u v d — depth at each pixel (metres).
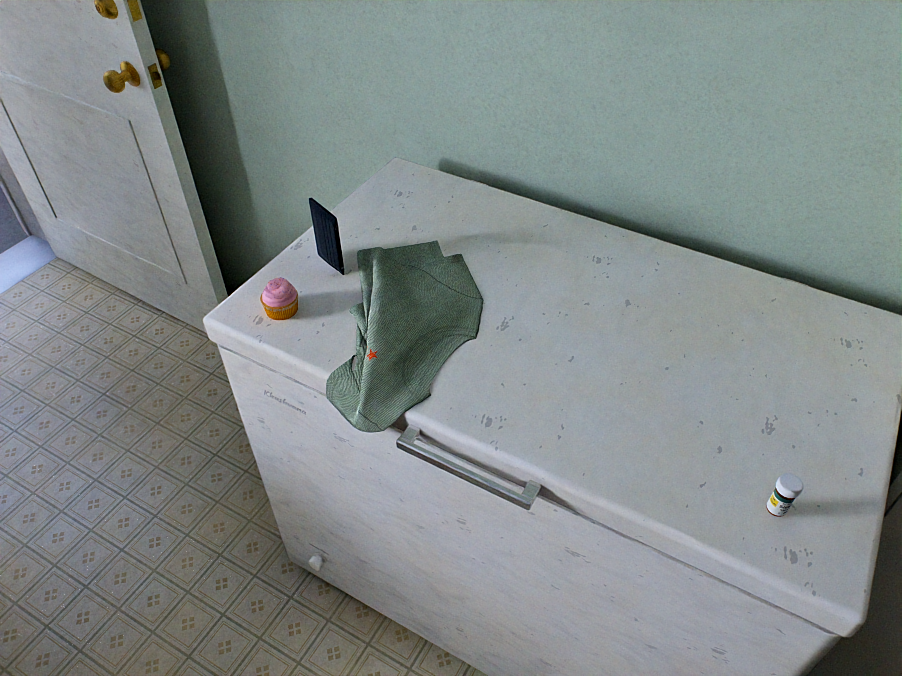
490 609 1.374
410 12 1.428
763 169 1.269
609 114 1.351
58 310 2.494
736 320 1.212
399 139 1.651
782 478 0.916
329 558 1.645
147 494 1.973
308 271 1.300
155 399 2.212
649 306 1.236
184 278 2.240
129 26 1.629
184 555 1.845
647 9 1.199
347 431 1.212
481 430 1.047
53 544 1.866
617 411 1.072
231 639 1.694
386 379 1.099
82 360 2.327
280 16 1.600
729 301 1.246
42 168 2.300
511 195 1.472
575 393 1.097
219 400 2.210
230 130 1.932
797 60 1.133
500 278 1.287
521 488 1.053
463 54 1.428
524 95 1.416
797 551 0.912
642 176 1.398
